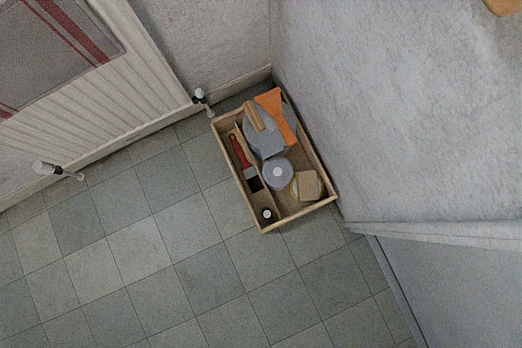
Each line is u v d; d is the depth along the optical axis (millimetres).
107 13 487
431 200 440
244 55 911
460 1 236
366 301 985
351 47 464
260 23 795
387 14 342
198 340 984
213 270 1017
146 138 1095
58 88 586
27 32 427
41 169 851
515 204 277
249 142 903
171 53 748
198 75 904
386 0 331
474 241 373
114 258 1033
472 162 318
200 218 1045
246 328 985
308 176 905
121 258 1033
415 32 312
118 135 925
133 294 1013
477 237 339
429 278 729
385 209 634
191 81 917
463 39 254
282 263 1013
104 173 1081
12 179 926
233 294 1003
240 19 743
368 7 371
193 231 1039
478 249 482
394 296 984
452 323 695
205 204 1052
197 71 881
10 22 392
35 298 1019
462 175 345
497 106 252
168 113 936
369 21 384
